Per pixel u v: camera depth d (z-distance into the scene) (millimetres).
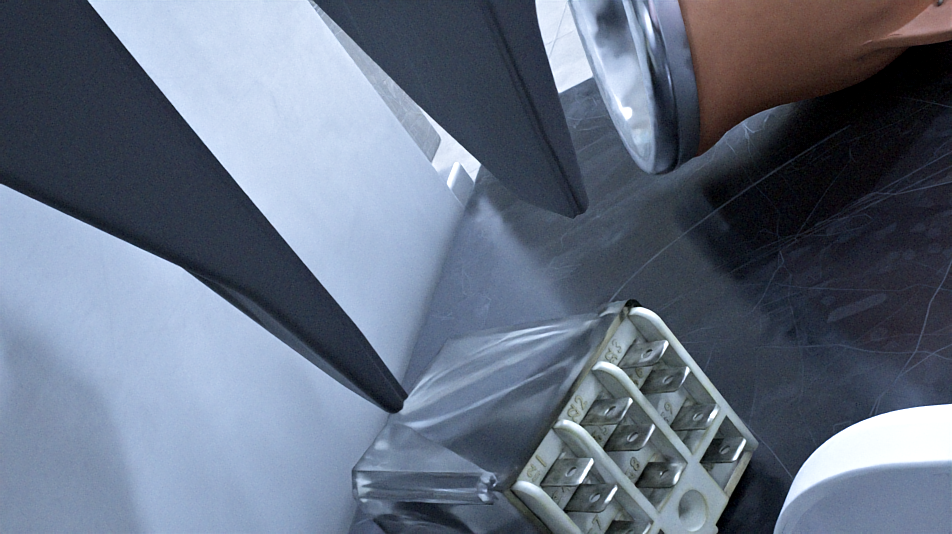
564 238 286
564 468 159
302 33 307
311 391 255
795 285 215
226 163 259
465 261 309
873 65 240
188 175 114
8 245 197
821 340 199
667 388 169
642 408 168
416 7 143
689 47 217
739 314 219
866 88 255
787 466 180
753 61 227
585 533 164
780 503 175
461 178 362
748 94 234
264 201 266
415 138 347
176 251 115
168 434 214
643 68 218
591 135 325
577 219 290
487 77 143
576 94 356
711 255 241
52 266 204
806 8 222
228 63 273
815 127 256
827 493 98
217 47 272
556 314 260
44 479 186
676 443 171
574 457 164
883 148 233
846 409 182
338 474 252
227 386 233
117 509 197
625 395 168
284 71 293
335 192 292
